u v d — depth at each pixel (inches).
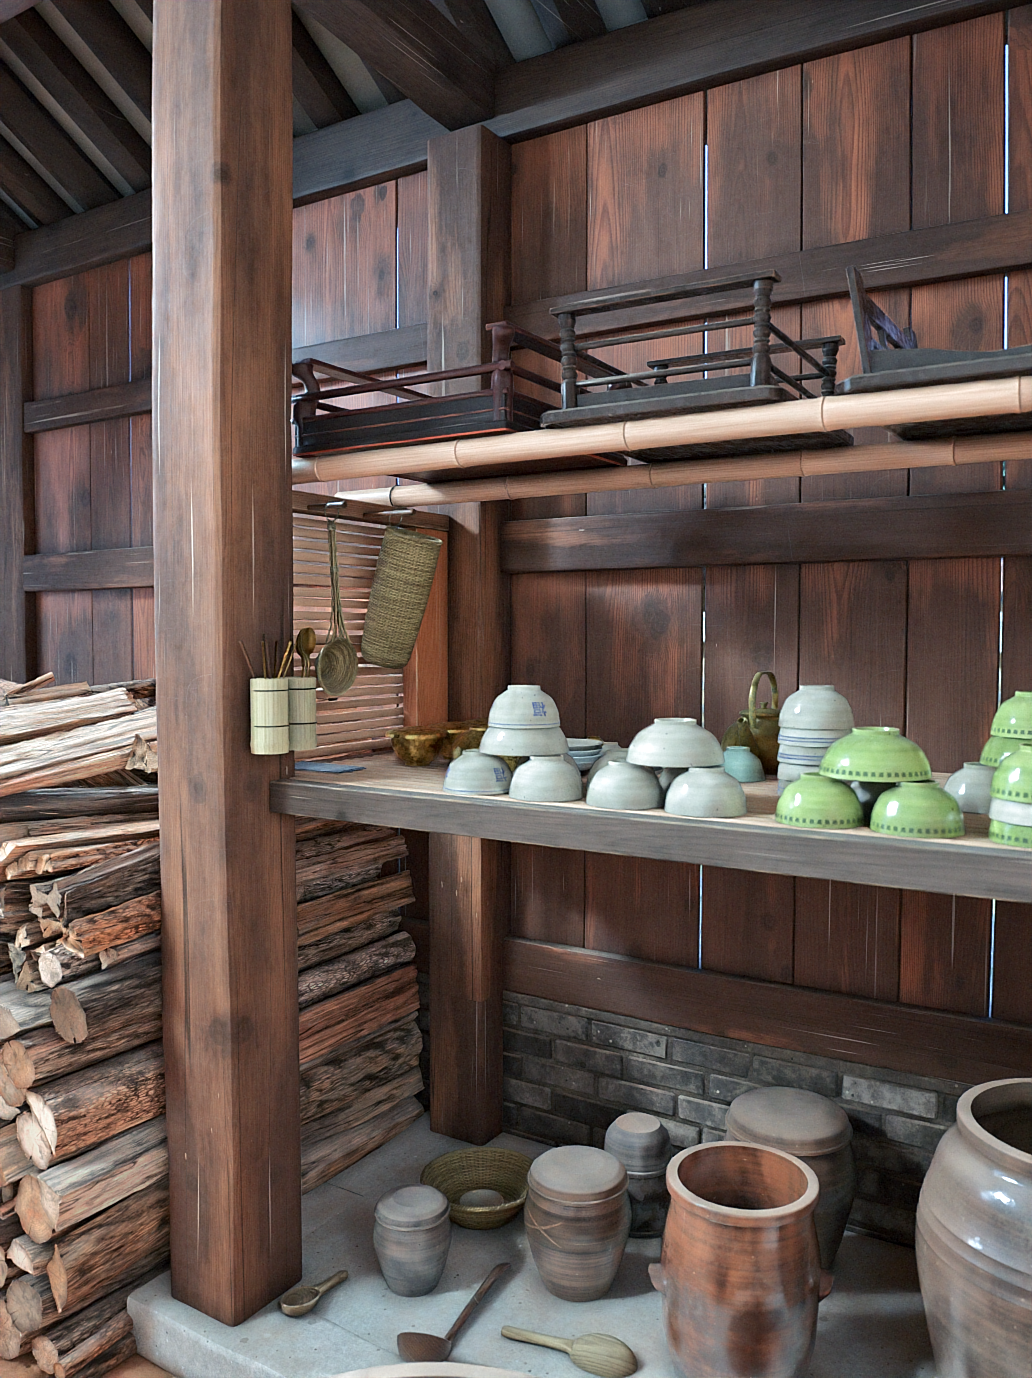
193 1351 76.65
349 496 100.72
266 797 78.54
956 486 84.52
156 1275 85.92
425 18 93.55
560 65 99.57
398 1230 79.78
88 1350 76.94
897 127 85.54
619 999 101.01
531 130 101.95
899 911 88.25
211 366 73.89
